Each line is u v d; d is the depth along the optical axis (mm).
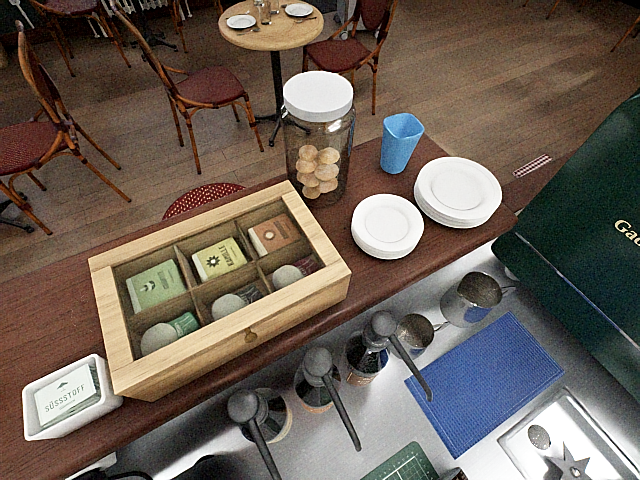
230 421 590
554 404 649
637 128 408
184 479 422
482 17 3438
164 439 574
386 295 503
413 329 683
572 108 2590
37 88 1329
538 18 3442
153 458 559
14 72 2769
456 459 563
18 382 421
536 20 3416
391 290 503
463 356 654
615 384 633
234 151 2271
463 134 2401
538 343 669
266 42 1648
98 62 2871
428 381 627
